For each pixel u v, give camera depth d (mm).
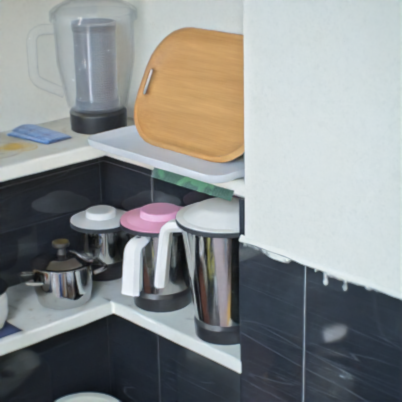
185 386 1802
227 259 1462
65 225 1798
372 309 1261
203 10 1554
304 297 1346
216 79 1520
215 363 1724
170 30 1620
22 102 1684
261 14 1289
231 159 1443
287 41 1267
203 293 1500
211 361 1731
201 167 1445
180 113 1554
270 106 1314
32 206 1740
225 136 1481
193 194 1665
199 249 1470
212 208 1482
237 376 1689
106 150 1533
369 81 1187
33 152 1547
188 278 1643
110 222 1744
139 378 1901
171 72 1589
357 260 1265
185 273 1630
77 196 1803
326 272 1303
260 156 1349
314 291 1328
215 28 1543
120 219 1630
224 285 1481
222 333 1513
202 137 1511
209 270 1476
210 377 1743
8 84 1658
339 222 1272
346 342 1307
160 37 1641
